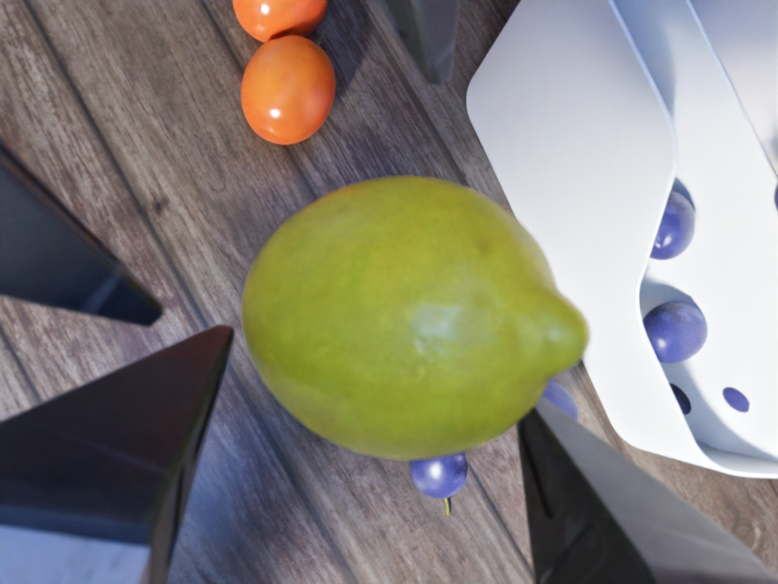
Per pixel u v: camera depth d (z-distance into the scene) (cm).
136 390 8.6
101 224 33.2
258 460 33.2
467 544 35.3
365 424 9.2
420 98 39.2
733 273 28.5
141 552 6.3
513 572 35.7
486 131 37.9
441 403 8.7
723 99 25.1
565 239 34.3
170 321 33.3
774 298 26.8
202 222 34.6
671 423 31.7
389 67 39.1
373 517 34.2
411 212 9.3
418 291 8.5
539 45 28.9
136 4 35.6
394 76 39.0
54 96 33.6
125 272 8.1
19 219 6.6
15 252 6.8
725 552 8.5
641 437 35.6
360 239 9.1
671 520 9.0
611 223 29.5
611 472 10.1
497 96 34.8
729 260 28.4
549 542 10.2
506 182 38.3
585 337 9.0
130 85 34.8
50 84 33.7
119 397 8.3
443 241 8.8
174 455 7.4
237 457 33.0
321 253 9.4
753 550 40.0
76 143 33.5
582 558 9.2
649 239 27.2
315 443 34.1
